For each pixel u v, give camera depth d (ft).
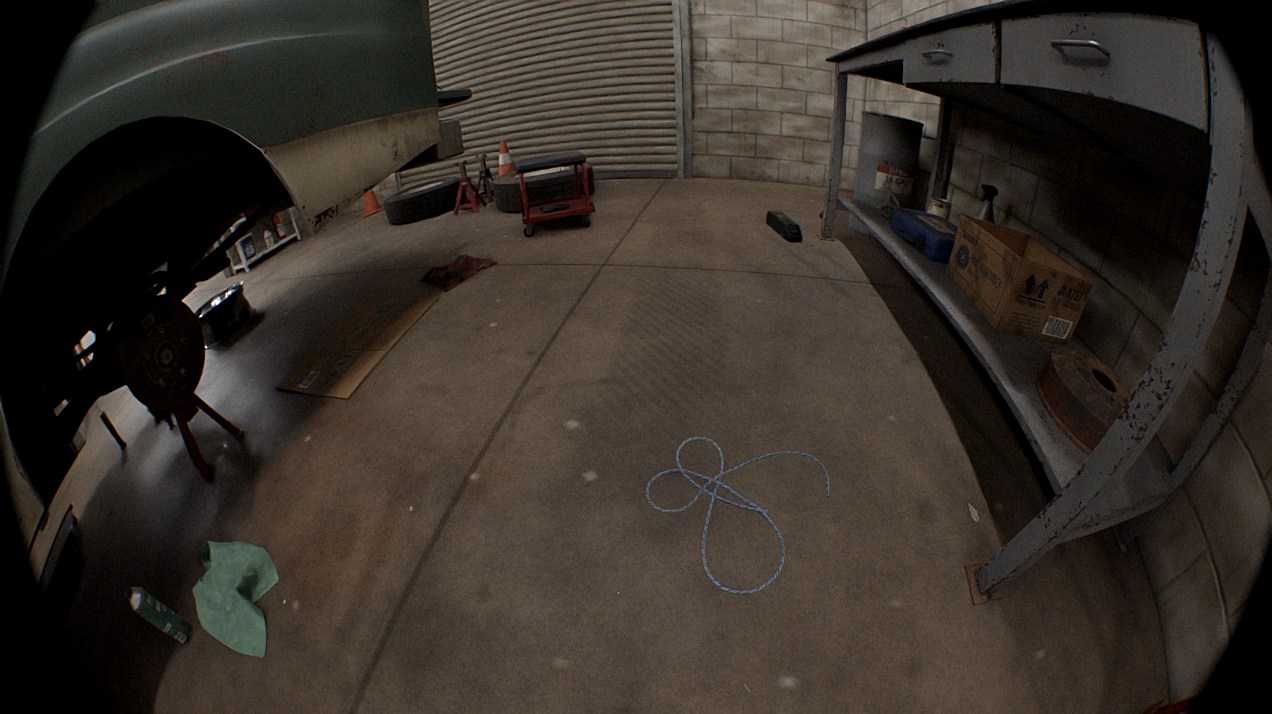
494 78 8.704
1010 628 1.034
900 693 1.011
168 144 0.756
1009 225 3.183
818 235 5.751
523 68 8.471
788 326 3.566
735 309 3.859
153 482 1.546
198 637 0.721
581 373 3.116
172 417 2.454
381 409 2.790
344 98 1.980
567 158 5.656
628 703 1.195
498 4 7.261
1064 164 1.966
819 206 7.457
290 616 1.222
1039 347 1.930
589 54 8.113
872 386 2.795
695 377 3.016
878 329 3.471
